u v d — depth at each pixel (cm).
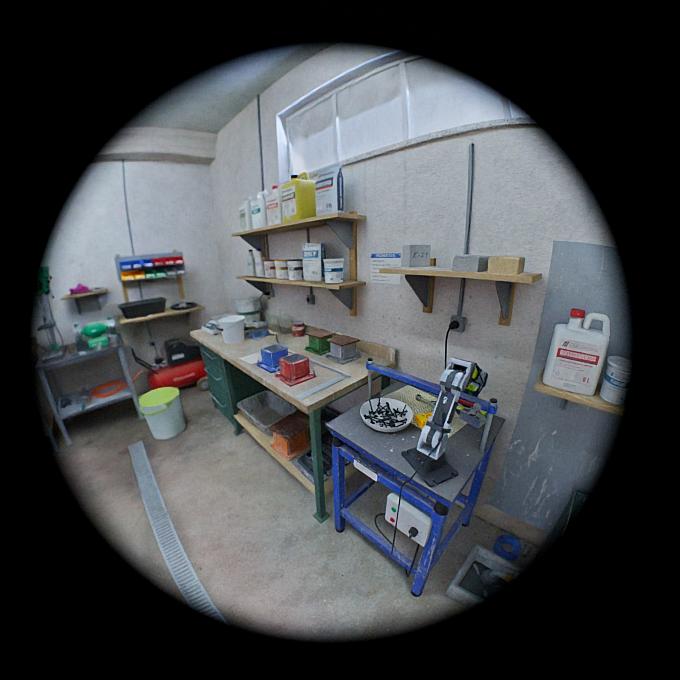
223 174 268.0
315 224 166.9
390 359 160.6
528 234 96.6
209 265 318.7
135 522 140.0
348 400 206.6
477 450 98.3
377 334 168.3
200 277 314.6
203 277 317.1
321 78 145.6
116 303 258.0
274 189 181.7
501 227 103.4
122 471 180.1
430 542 90.6
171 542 130.9
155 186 256.3
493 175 99.5
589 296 85.5
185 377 286.5
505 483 127.0
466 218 110.9
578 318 81.0
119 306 236.4
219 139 258.1
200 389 297.6
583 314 80.0
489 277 87.9
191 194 283.9
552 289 95.0
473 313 121.8
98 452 197.4
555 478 107.2
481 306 118.3
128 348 275.4
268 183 213.1
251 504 159.5
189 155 253.7
